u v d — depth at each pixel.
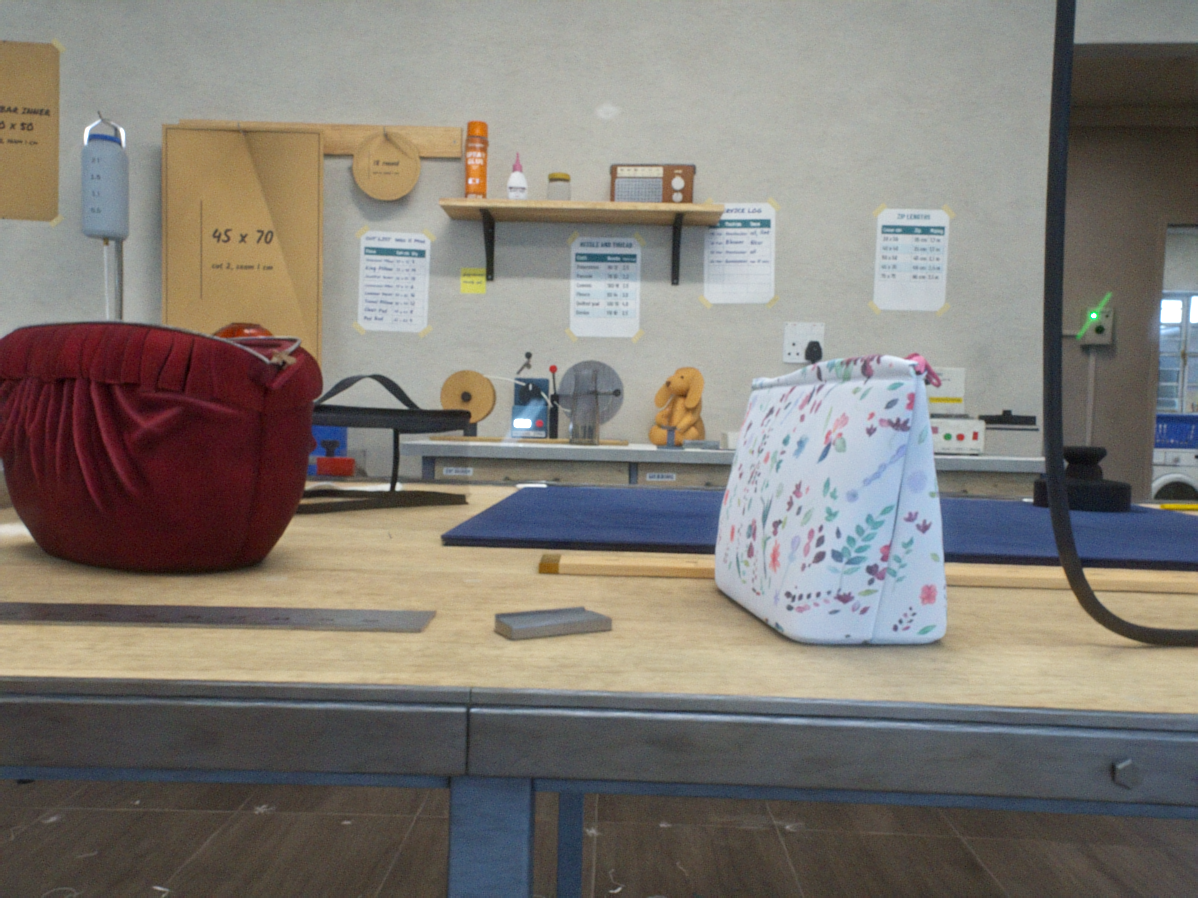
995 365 2.842
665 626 0.443
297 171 2.791
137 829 2.211
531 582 0.550
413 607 0.471
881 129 2.820
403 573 0.570
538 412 2.645
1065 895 2.020
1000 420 2.546
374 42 2.840
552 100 2.836
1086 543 0.755
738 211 2.837
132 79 2.859
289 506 0.574
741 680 0.355
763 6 2.813
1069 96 0.406
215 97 2.856
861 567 0.398
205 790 2.436
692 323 2.854
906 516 0.392
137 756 0.311
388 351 2.876
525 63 2.833
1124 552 0.706
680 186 2.713
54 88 2.863
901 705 0.310
